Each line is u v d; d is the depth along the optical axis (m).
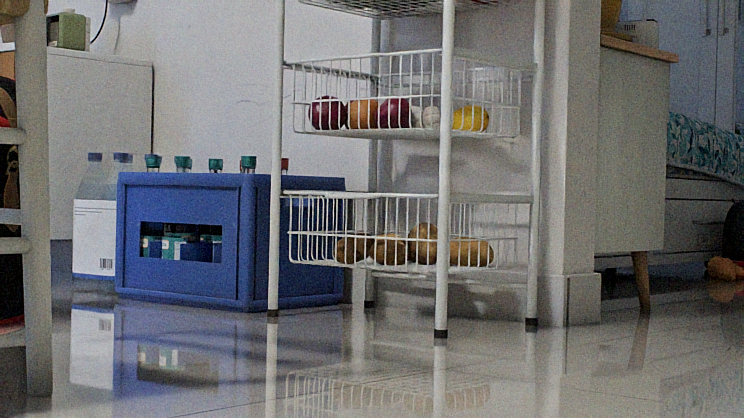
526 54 2.135
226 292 2.190
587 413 1.237
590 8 2.134
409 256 2.071
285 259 2.242
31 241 1.238
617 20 2.317
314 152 2.489
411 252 2.113
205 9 2.725
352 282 2.402
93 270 2.490
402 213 2.327
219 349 1.661
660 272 3.708
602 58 2.210
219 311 2.181
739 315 2.356
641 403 1.306
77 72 2.663
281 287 2.236
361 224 2.399
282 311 2.210
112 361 1.521
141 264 2.349
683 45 4.470
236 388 1.338
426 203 2.229
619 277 3.419
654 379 1.484
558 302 2.076
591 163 2.153
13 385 1.321
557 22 2.092
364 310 2.267
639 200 2.349
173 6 2.802
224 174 2.186
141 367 1.477
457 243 2.058
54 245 3.108
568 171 2.087
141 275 2.349
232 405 1.232
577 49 2.100
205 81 2.724
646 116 2.362
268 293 2.117
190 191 2.256
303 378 1.422
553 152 2.096
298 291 2.275
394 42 2.344
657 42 2.435
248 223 2.151
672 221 3.436
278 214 2.112
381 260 2.042
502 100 2.170
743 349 1.811
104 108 2.726
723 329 2.089
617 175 2.271
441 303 1.856
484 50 2.198
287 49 2.545
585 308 2.131
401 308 2.315
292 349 1.681
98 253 2.480
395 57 2.342
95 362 1.509
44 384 1.251
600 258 3.094
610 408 1.270
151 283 2.329
